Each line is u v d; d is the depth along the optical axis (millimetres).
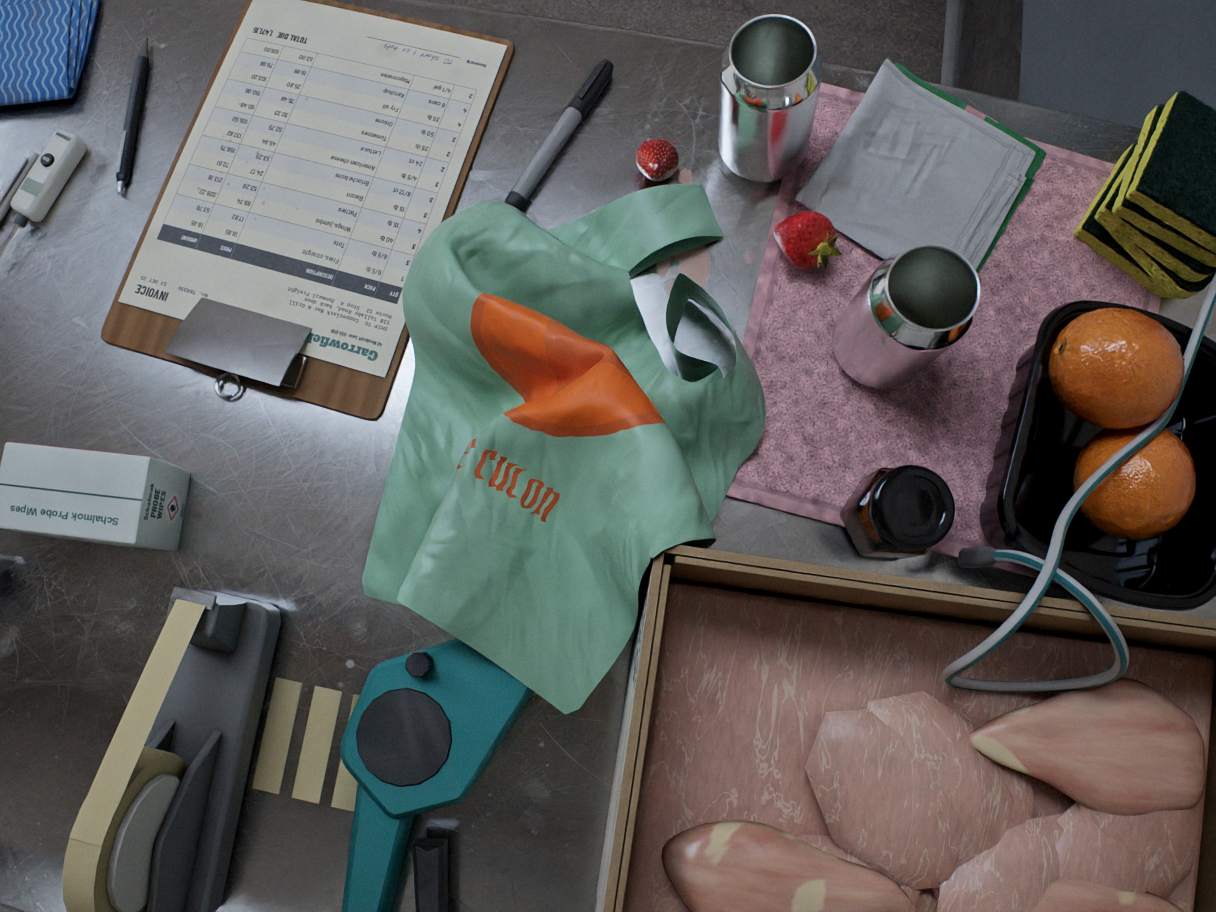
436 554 499
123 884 442
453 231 560
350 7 662
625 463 489
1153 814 483
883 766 494
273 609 563
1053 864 484
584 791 555
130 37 664
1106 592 504
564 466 516
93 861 420
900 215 614
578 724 563
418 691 526
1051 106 1162
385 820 519
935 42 1677
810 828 516
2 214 630
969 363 602
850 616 538
